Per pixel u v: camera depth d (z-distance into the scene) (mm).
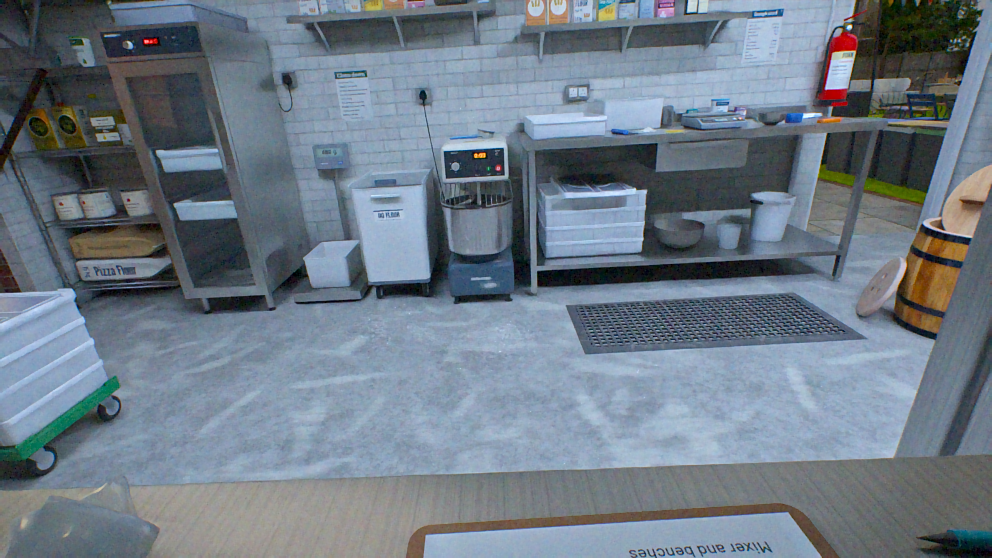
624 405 1801
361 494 306
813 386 1841
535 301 2745
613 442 1617
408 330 2496
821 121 2413
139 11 2233
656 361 2074
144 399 2035
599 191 2627
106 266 3018
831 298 2551
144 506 307
